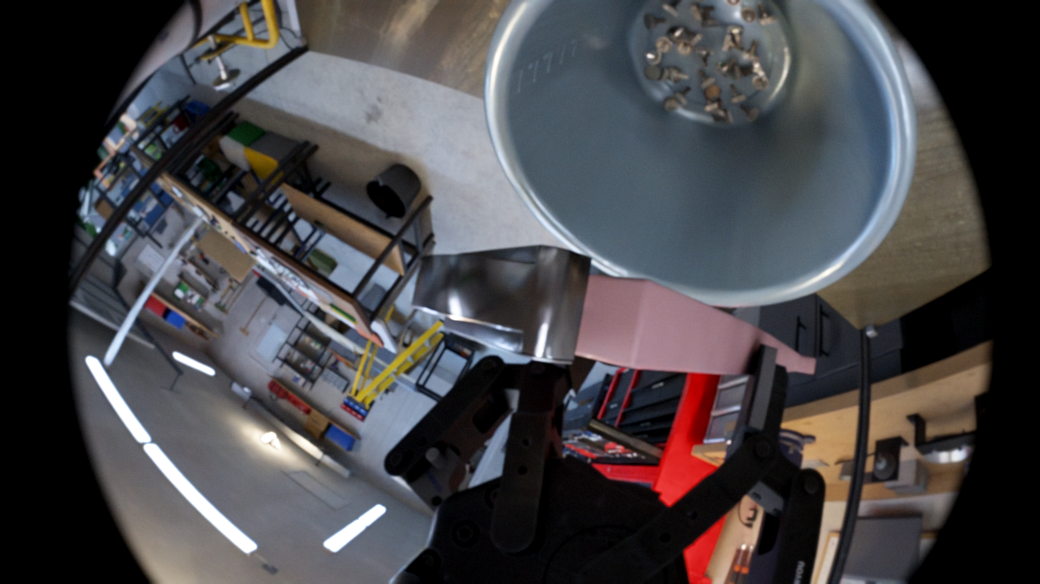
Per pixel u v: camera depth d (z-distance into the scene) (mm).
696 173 349
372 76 1483
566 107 283
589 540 81
